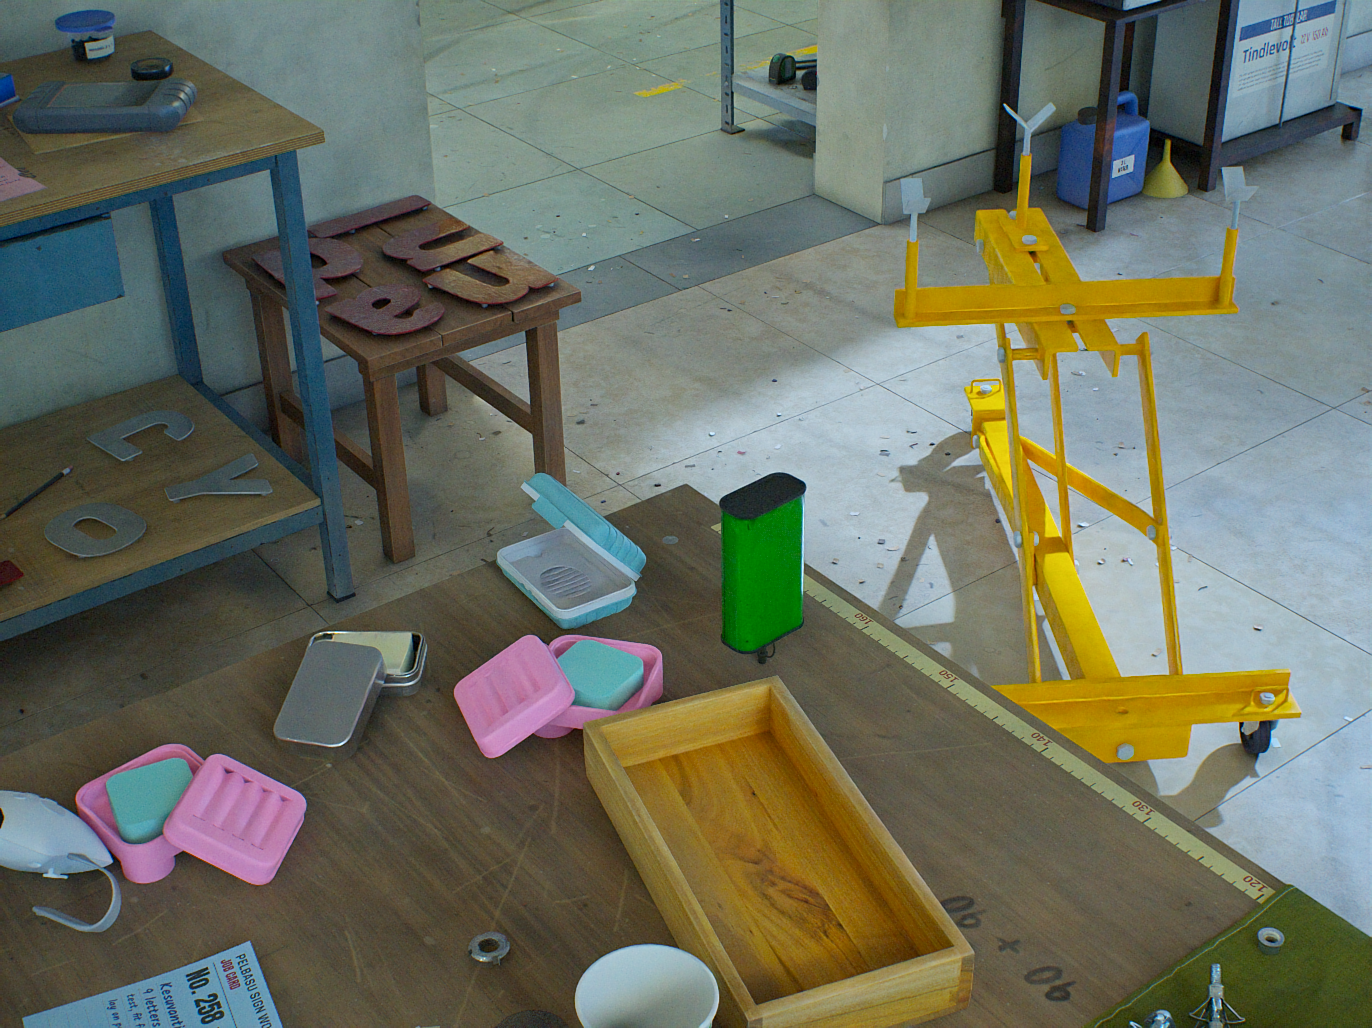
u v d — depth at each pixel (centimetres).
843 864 127.8
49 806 126.9
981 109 429.4
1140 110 462.8
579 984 105.3
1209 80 434.0
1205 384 357.8
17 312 246.0
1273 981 119.2
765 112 488.2
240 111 266.5
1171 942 122.5
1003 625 291.5
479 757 139.8
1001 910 125.3
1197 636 288.2
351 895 127.4
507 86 508.8
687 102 495.6
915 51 409.1
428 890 127.8
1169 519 317.0
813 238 418.7
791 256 410.6
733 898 125.1
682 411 351.6
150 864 127.9
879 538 313.3
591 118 486.4
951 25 412.4
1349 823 251.2
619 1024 109.5
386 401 294.0
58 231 245.0
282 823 130.5
